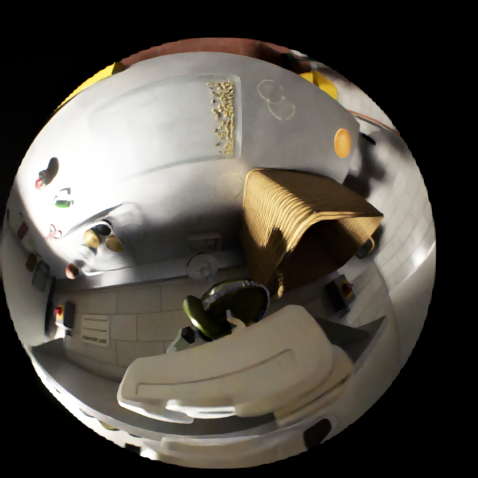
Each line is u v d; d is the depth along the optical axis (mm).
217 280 464
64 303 275
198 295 428
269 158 260
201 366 77
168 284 450
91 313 338
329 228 435
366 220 248
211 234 415
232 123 180
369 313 306
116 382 193
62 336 214
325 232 464
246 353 74
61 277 380
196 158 235
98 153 134
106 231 294
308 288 433
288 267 421
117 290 419
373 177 339
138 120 130
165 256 475
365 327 159
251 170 276
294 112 149
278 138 215
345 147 199
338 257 418
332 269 409
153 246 419
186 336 134
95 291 402
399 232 237
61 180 126
